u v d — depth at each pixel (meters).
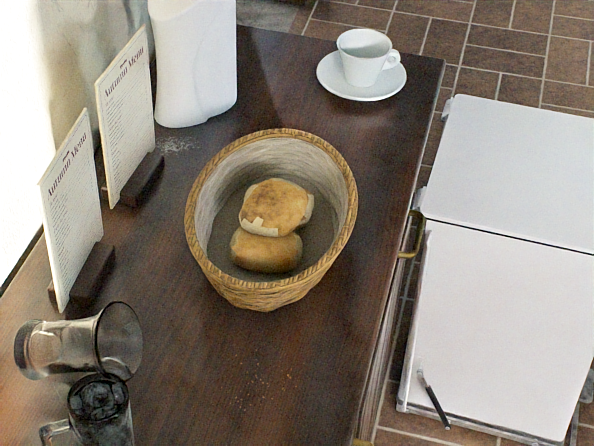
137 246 1.397
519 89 3.225
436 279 1.983
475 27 3.482
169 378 1.234
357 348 1.280
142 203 1.462
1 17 1.216
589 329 1.957
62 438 1.167
